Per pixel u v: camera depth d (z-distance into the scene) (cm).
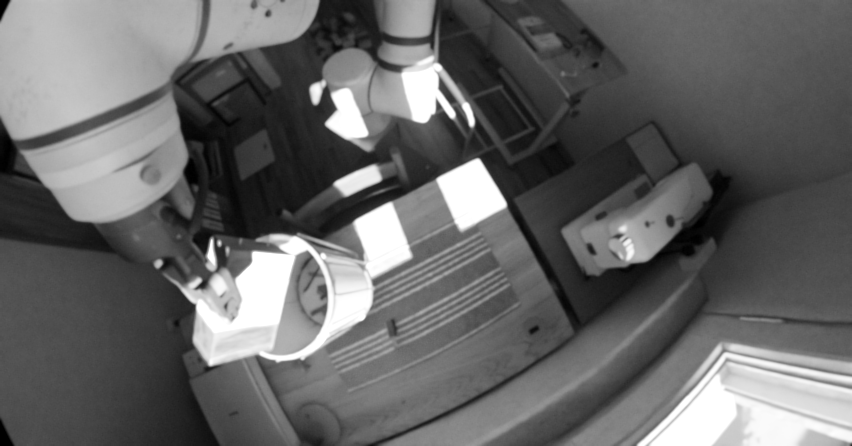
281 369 65.1
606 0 75.9
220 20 11.5
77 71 5.1
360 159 158.1
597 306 71.8
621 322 61.0
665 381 31.9
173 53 10.2
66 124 5.6
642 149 82.9
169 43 9.4
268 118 166.1
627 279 73.5
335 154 160.1
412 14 50.5
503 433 37.7
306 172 157.5
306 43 181.2
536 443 37.1
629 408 32.2
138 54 7.6
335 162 159.0
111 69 6.5
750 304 30.9
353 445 60.9
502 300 70.2
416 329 68.4
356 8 190.1
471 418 58.0
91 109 6.3
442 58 176.9
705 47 53.3
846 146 24.6
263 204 153.1
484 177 77.5
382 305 69.6
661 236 46.9
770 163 48.7
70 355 41.5
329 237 73.4
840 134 25.4
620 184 80.1
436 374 66.1
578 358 58.6
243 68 136.0
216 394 56.2
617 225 51.2
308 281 63.2
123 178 8.9
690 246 58.6
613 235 53.6
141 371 66.4
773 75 37.7
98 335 55.3
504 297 70.3
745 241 47.4
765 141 48.0
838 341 11.7
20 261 33.6
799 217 34.7
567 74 80.5
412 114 73.1
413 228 74.2
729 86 52.2
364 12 188.7
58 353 37.6
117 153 8.3
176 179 13.3
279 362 65.6
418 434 60.7
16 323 27.0
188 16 9.3
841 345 11.1
